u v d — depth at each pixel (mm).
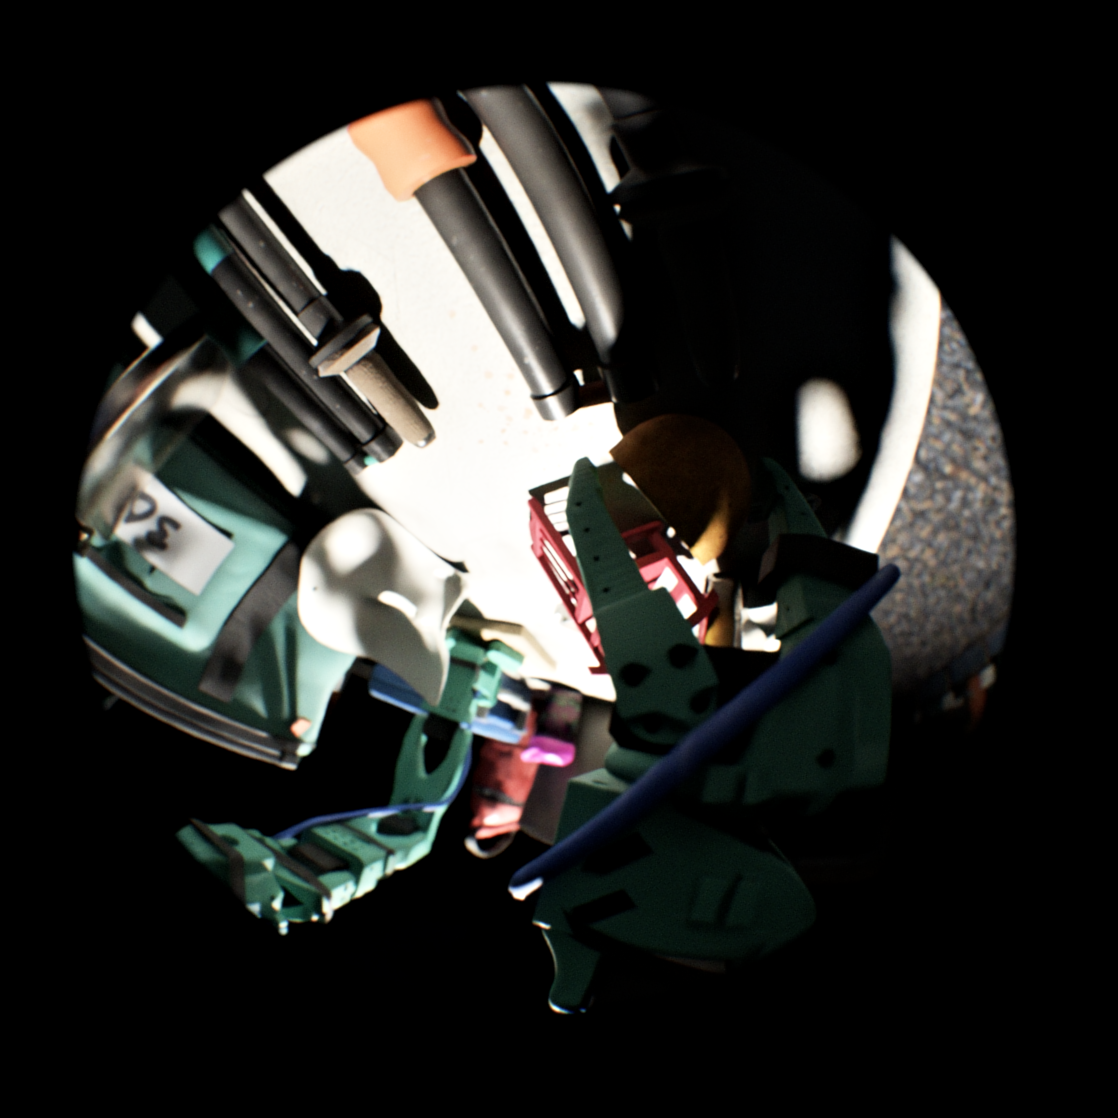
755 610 225
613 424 134
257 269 96
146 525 155
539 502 190
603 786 67
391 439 151
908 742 2552
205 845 71
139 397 82
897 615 1328
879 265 53
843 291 65
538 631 384
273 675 243
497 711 622
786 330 83
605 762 62
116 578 134
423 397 146
